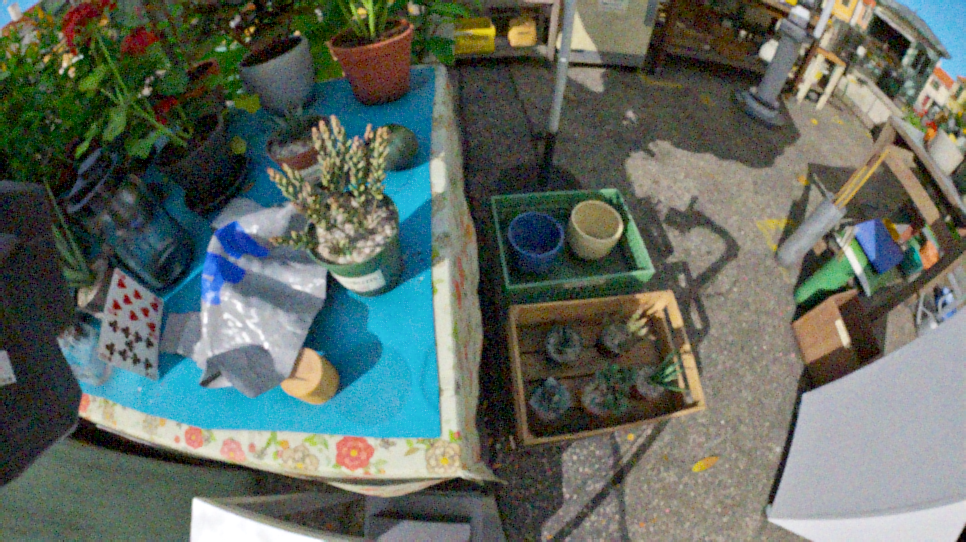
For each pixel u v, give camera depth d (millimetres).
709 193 1430
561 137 1644
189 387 279
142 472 406
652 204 1386
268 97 481
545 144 1196
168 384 278
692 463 811
